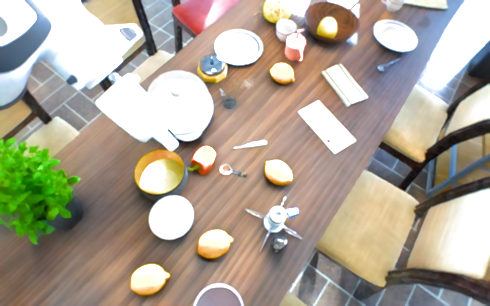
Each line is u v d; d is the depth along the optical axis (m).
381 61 1.237
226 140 1.043
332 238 1.175
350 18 1.283
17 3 0.315
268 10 1.263
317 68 1.208
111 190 0.947
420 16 1.387
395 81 1.189
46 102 2.016
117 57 0.413
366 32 1.316
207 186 0.961
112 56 0.390
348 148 1.041
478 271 0.775
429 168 1.846
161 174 0.974
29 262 0.838
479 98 1.233
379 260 1.138
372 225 1.201
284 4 1.263
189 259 0.858
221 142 1.039
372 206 1.240
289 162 1.009
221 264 0.854
